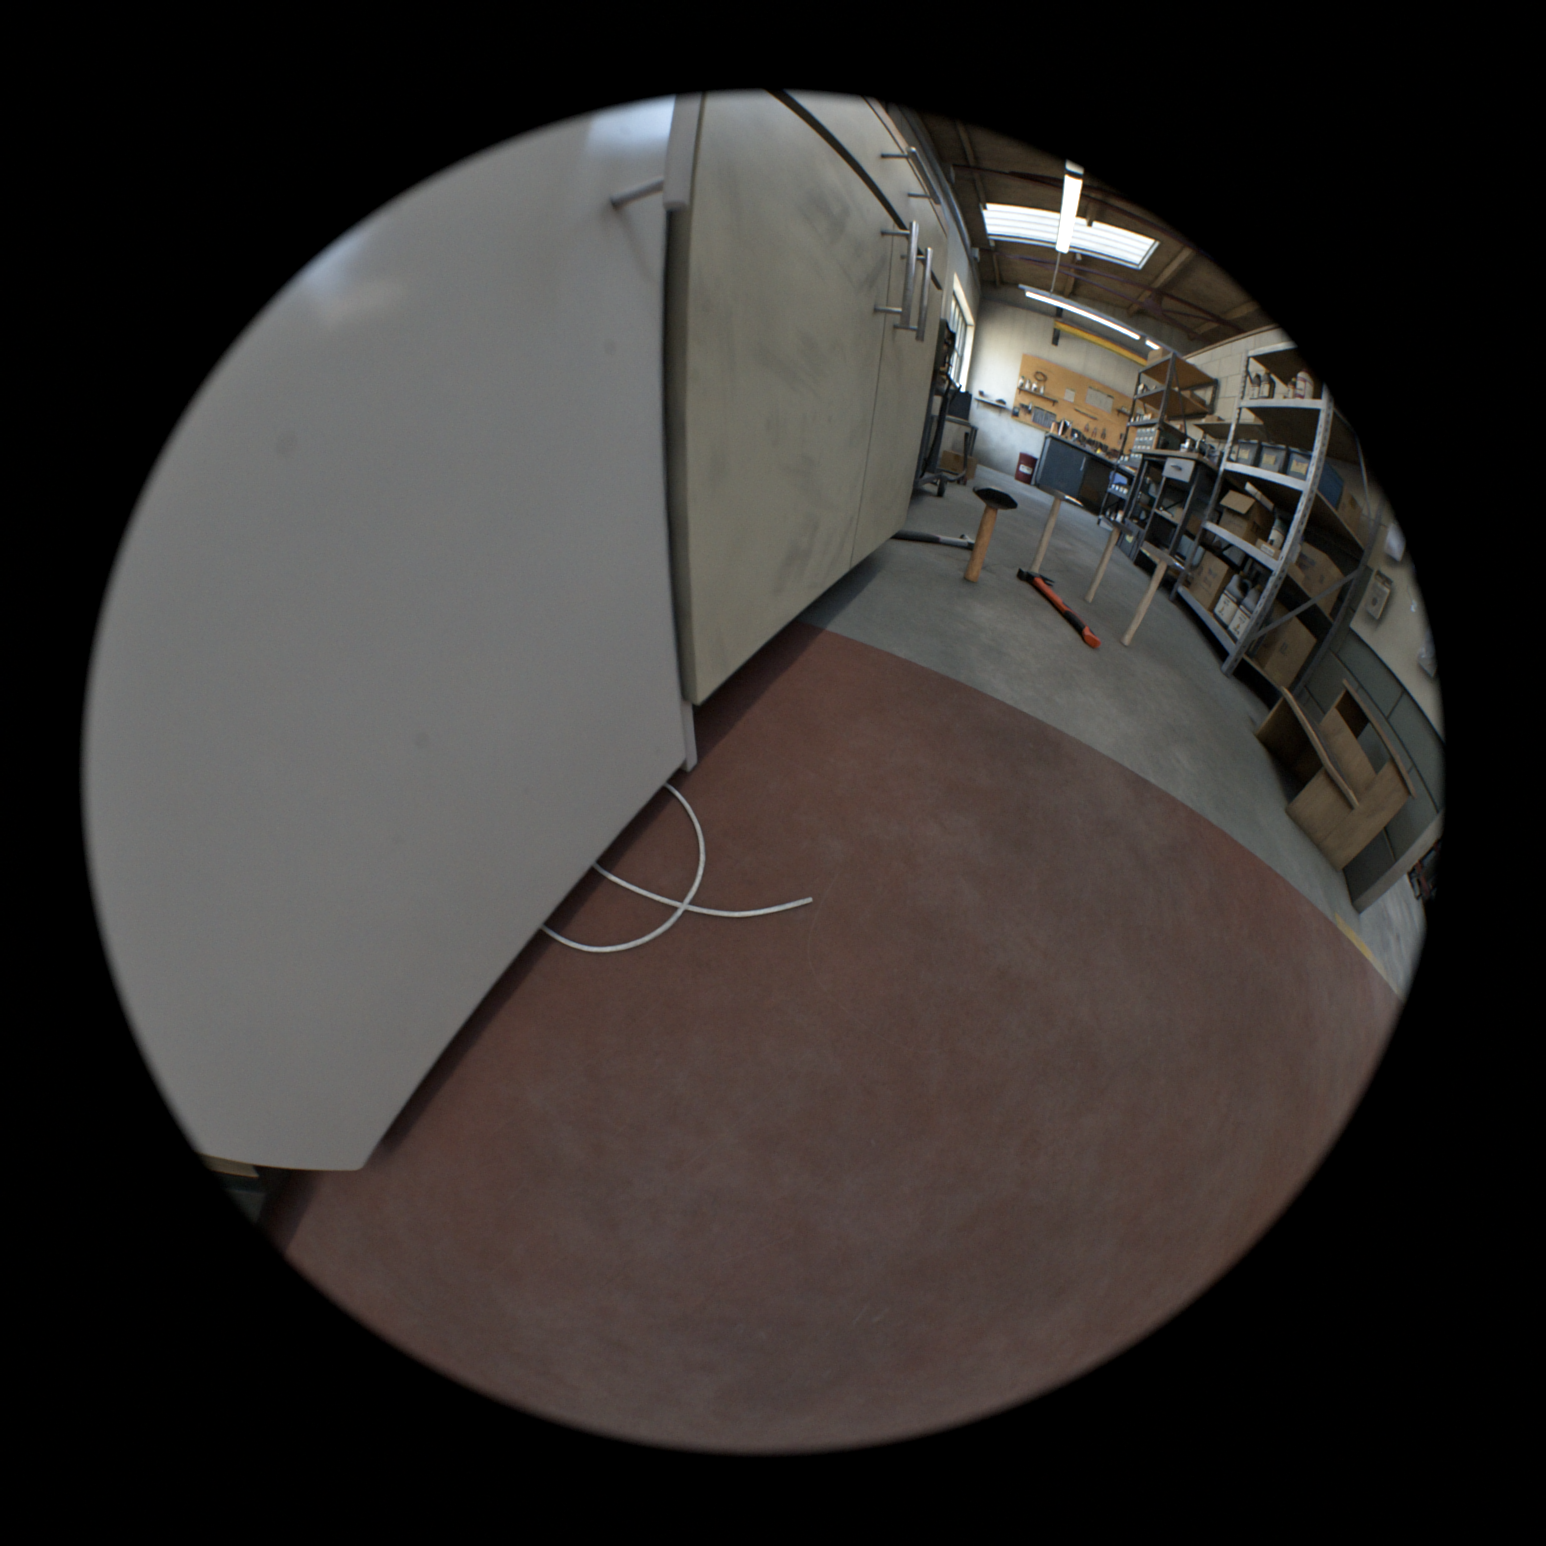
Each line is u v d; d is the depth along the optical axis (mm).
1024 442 4072
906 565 923
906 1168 213
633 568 233
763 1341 97
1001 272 1911
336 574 83
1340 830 306
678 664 355
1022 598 893
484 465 116
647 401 165
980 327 2996
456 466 105
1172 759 539
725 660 386
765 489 305
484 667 171
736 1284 142
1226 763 556
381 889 147
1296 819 439
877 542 687
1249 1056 181
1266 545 583
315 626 83
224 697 53
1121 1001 286
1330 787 322
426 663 139
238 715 61
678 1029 290
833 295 205
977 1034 287
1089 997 295
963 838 421
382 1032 152
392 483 85
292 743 88
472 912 216
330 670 96
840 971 329
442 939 195
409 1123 182
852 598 763
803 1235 177
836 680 583
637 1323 101
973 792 463
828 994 316
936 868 397
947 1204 185
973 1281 122
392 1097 156
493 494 128
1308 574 435
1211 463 790
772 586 403
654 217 68
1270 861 380
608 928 342
